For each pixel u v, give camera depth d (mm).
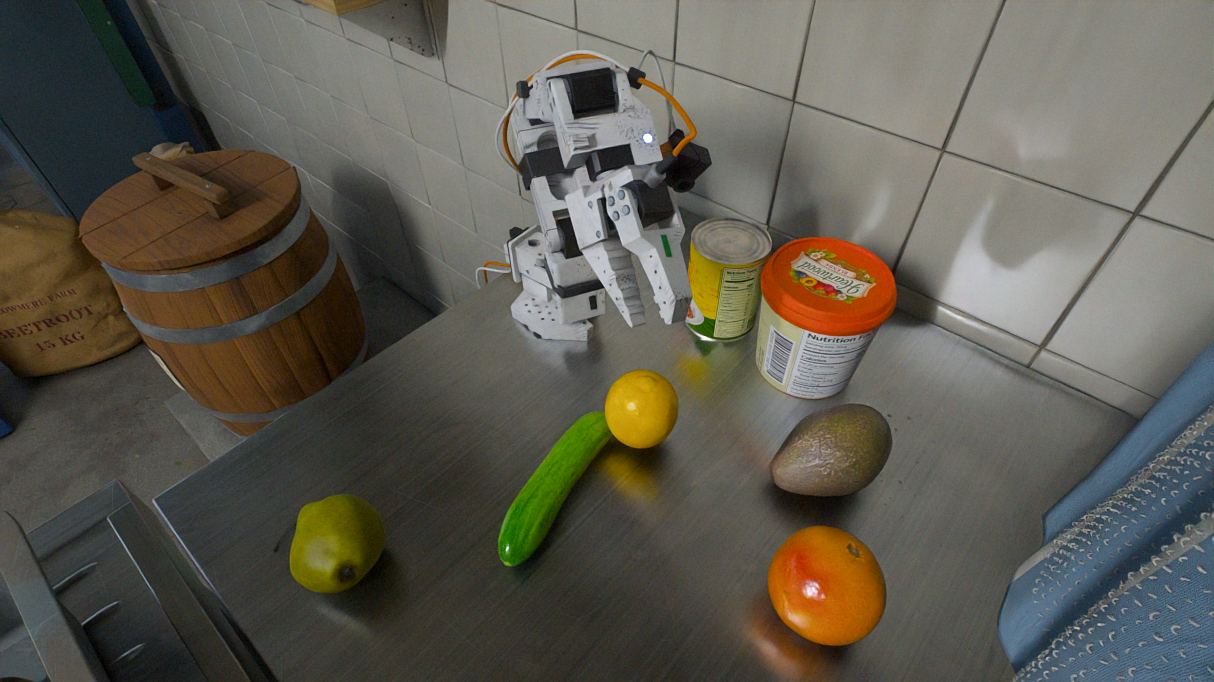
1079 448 544
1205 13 407
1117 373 567
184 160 1173
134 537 492
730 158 726
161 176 1058
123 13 1765
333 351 1240
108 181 2186
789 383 576
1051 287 565
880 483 521
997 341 628
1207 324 500
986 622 442
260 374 1150
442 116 1093
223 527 497
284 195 1087
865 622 391
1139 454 282
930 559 475
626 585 462
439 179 1226
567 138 397
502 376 606
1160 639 152
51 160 2041
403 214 1433
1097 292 541
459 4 899
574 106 406
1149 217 487
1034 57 480
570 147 396
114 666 427
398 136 1243
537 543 463
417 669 423
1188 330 511
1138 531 220
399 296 1683
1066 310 571
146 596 462
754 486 520
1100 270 530
